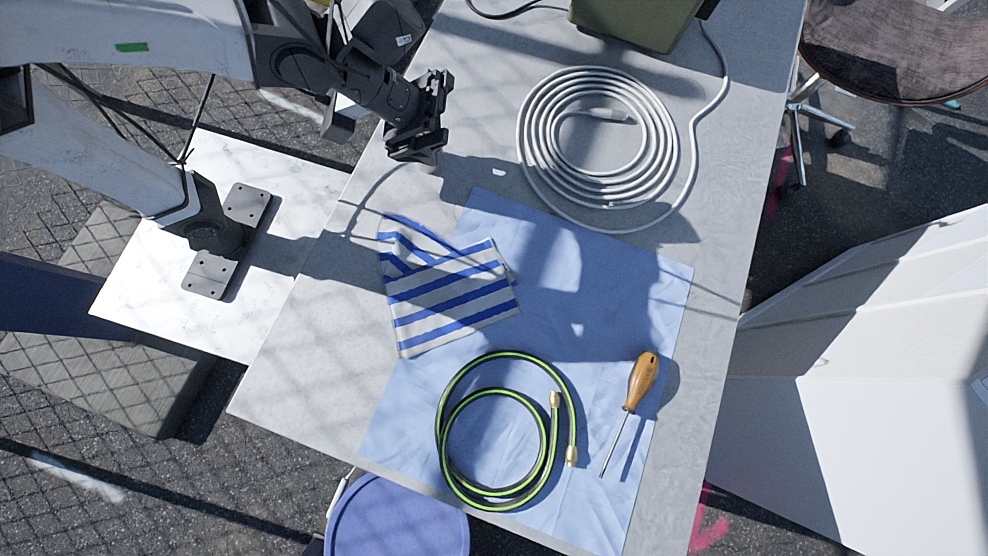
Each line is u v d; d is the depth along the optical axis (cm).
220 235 58.3
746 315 133.5
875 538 69.5
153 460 118.6
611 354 56.8
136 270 63.2
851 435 63.5
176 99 149.3
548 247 60.5
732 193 64.3
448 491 51.4
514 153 64.4
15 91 32.2
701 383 56.5
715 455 109.9
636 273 60.0
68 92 137.0
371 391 54.2
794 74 149.6
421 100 48.0
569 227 61.4
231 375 125.6
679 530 51.6
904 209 151.2
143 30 29.7
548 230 61.2
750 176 65.2
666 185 64.1
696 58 70.8
